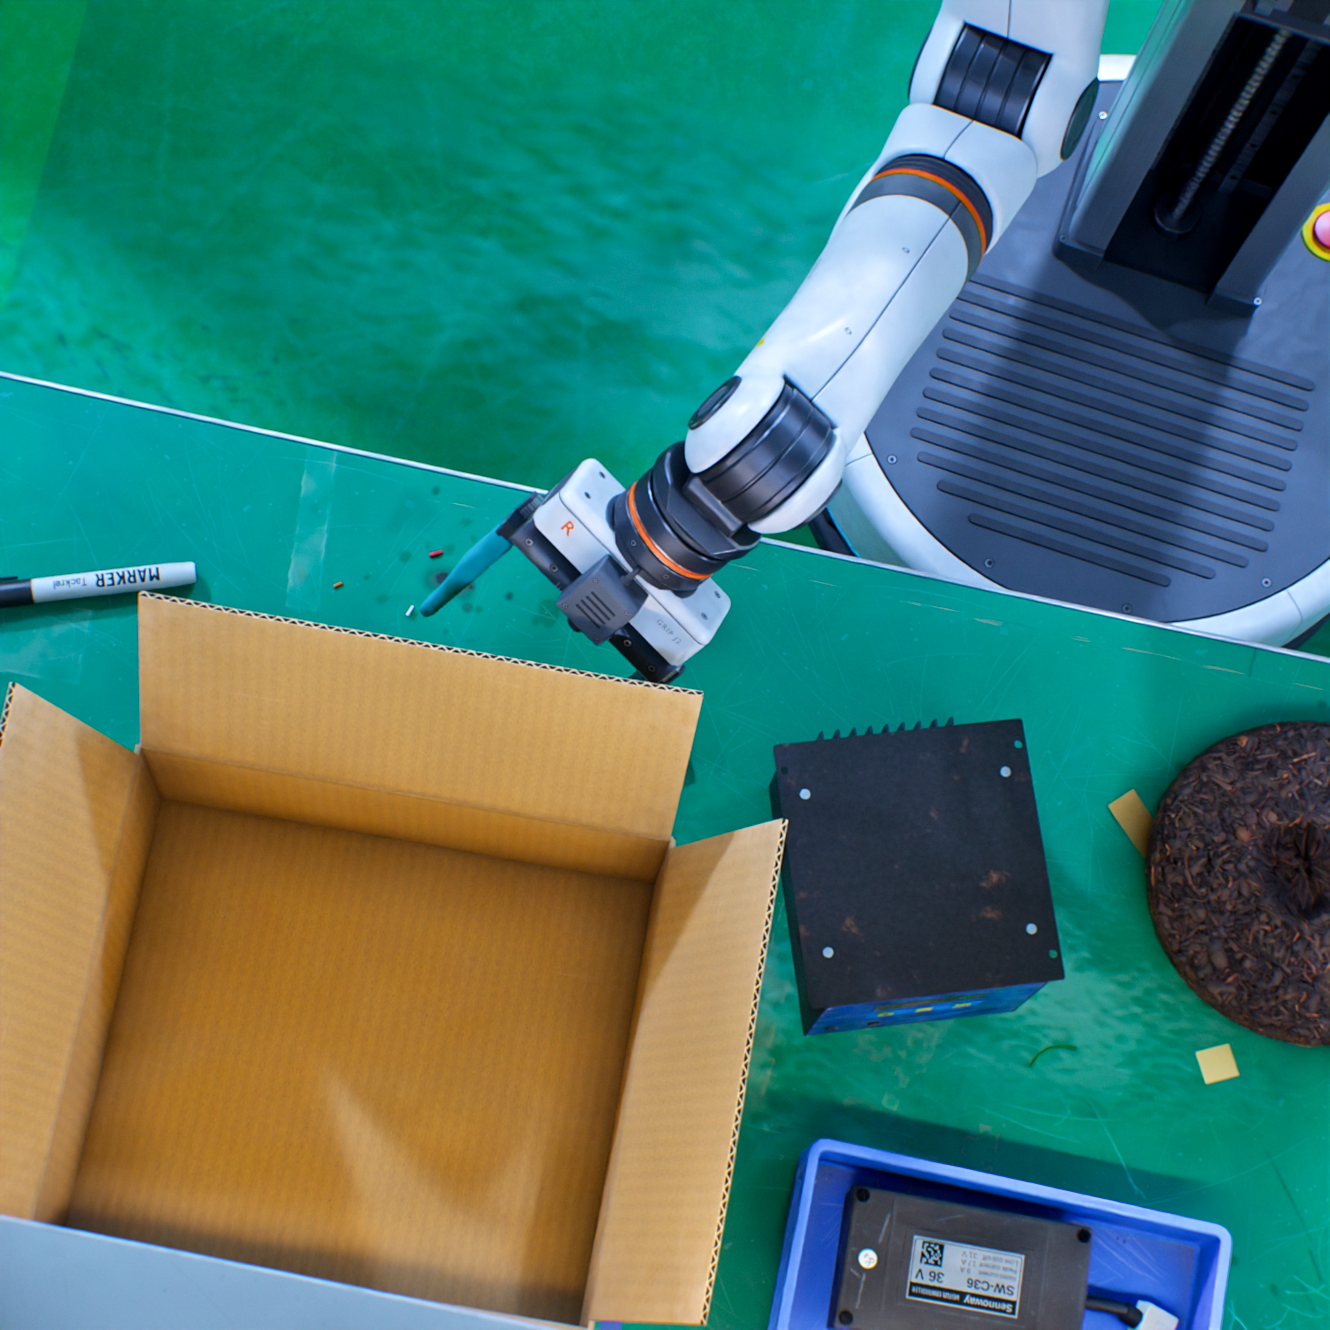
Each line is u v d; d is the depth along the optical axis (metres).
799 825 1.696
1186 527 2.448
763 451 1.523
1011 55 1.686
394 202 2.756
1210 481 2.458
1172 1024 1.795
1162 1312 1.722
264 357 2.709
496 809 1.666
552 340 2.732
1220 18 2.093
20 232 2.723
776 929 1.793
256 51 2.784
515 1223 1.734
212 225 2.737
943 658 1.844
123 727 1.798
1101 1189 1.767
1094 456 2.458
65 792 1.590
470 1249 1.728
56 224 2.727
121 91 2.764
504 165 2.772
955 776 1.709
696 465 1.541
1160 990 1.800
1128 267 2.501
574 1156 1.746
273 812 1.768
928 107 1.696
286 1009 1.756
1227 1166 1.775
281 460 1.847
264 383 2.702
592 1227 1.737
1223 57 2.333
